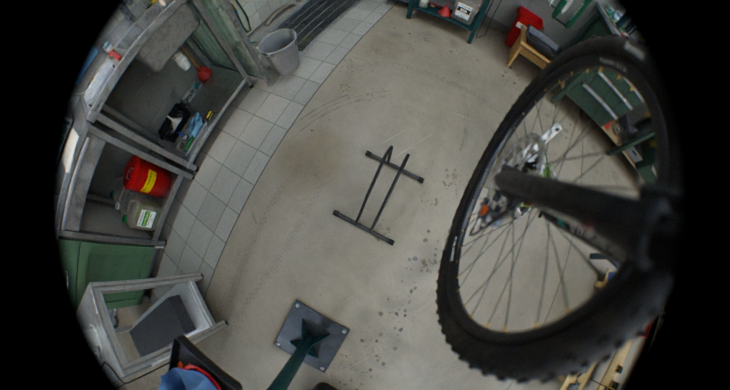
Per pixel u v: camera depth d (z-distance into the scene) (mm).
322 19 1496
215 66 1266
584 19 811
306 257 1117
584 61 234
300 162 1221
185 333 774
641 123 1027
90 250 476
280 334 1017
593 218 118
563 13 917
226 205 1170
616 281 106
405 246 1132
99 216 666
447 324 384
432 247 1130
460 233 642
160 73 916
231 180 1201
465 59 1403
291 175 1206
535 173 301
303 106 1298
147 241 922
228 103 1200
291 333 1020
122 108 742
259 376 958
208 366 334
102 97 369
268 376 962
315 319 1041
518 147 1255
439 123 1276
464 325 340
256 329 1026
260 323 1035
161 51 574
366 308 1066
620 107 843
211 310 1036
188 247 1111
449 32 1471
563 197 166
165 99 1077
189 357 356
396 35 1443
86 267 443
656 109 80
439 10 1347
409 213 1166
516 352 182
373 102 1302
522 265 1103
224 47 911
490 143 661
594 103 1026
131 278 812
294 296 1074
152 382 832
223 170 1214
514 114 549
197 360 356
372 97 1310
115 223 784
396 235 1143
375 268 1109
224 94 1200
